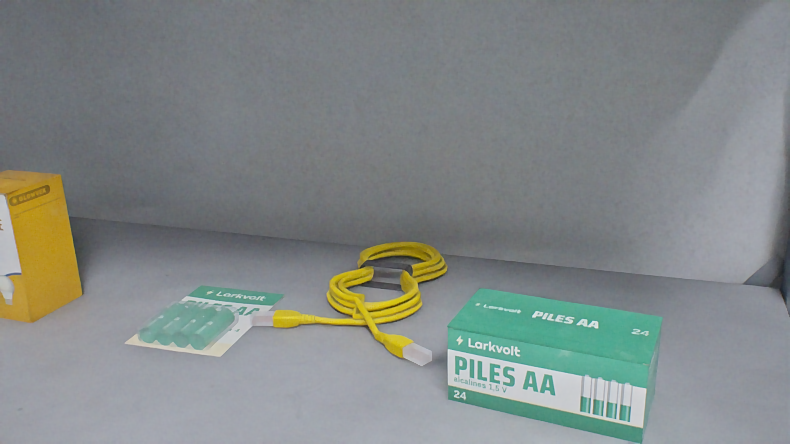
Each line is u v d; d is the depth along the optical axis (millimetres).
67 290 671
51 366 567
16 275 624
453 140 740
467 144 736
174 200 877
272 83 786
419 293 640
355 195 796
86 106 876
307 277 714
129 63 837
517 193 735
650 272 717
